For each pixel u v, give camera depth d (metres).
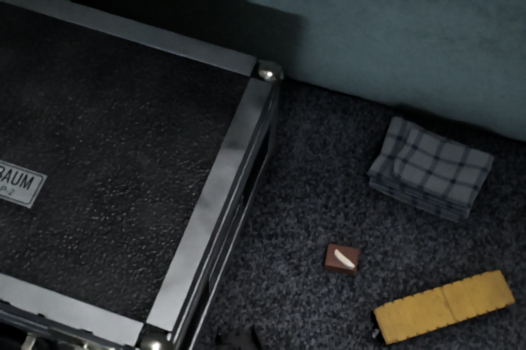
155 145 0.687
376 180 0.828
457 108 0.853
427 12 0.749
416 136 0.834
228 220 0.708
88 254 0.640
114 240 0.646
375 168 0.821
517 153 0.856
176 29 0.885
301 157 0.848
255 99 0.710
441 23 0.755
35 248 0.641
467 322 0.769
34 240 0.644
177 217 0.657
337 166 0.844
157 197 0.665
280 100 0.880
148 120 0.698
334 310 0.771
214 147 0.688
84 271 0.633
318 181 0.835
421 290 0.783
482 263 0.797
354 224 0.813
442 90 0.836
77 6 0.753
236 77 0.721
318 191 0.830
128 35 0.739
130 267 0.636
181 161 0.681
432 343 0.759
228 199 0.675
